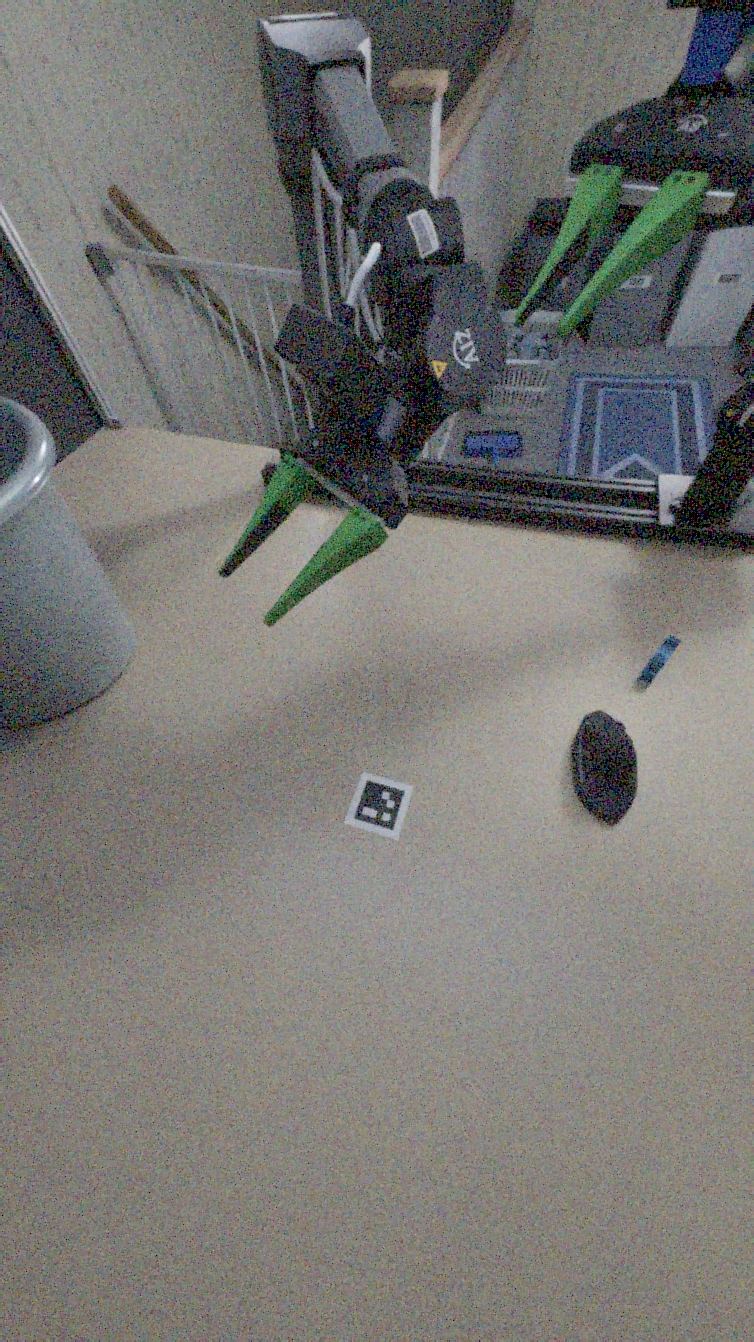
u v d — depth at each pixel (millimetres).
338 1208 376
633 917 470
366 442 394
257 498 874
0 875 512
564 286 2593
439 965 450
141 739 595
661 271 2481
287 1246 369
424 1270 362
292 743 584
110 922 482
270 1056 420
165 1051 426
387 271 367
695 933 463
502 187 2569
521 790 542
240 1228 374
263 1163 389
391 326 393
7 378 841
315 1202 378
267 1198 380
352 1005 436
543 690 619
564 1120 396
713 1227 372
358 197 404
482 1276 360
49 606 515
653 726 585
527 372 2270
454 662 649
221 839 521
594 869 494
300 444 425
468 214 1816
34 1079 424
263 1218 376
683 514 753
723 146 354
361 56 445
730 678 622
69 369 935
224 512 853
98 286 1555
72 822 539
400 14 2625
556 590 721
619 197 393
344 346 313
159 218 1743
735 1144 392
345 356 317
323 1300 358
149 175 1691
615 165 388
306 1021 431
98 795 556
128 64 1599
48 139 1393
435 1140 391
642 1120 397
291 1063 417
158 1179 389
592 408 2386
